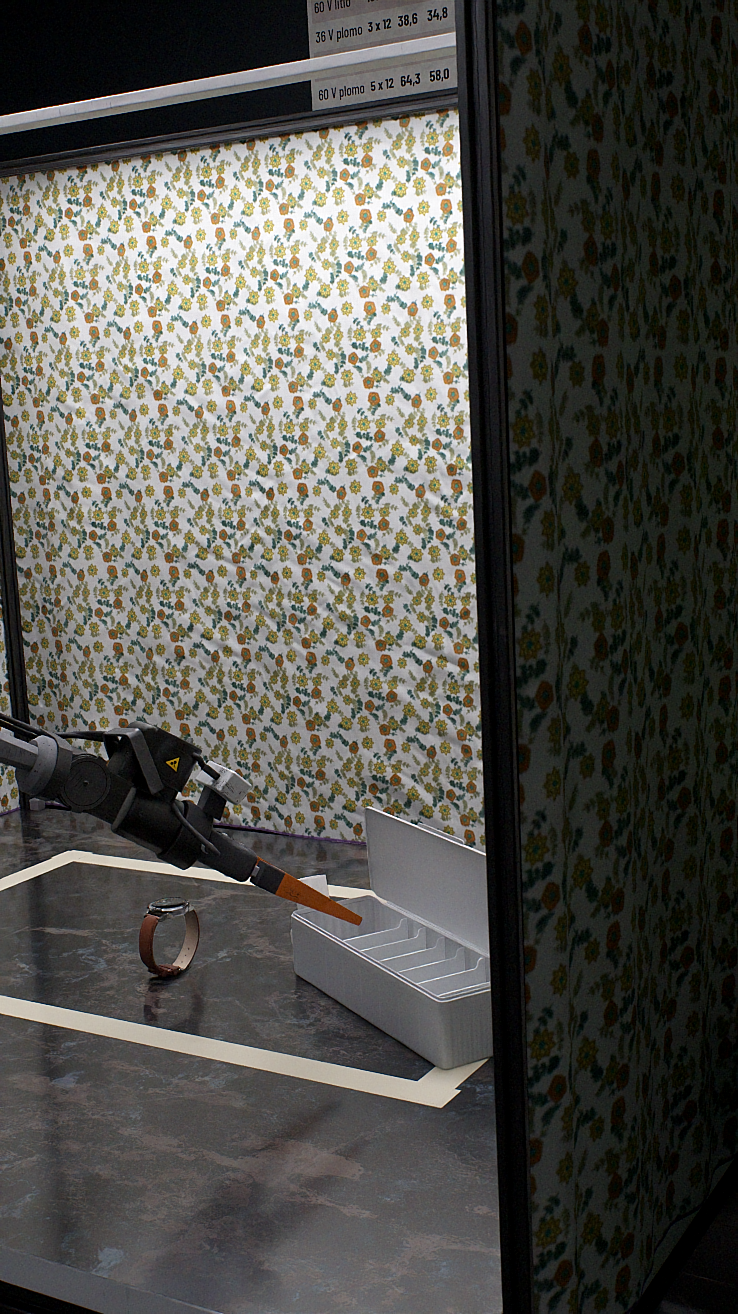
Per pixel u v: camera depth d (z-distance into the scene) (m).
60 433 2.405
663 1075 1.131
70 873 2.162
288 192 2.132
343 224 2.096
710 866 1.199
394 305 2.082
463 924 1.605
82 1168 1.299
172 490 2.319
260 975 1.731
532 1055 0.922
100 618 2.426
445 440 2.077
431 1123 1.351
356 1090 1.424
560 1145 0.945
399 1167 1.275
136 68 3.273
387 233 2.070
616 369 0.972
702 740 1.159
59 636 2.480
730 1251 2.419
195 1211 1.220
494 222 0.846
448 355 2.054
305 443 2.181
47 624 2.496
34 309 2.398
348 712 2.216
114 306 2.319
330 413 2.152
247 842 2.278
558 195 0.906
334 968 1.636
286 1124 1.362
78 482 2.400
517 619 0.878
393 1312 1.070
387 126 2.044
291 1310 1.078
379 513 2.144
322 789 2.260
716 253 1.143
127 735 1.459
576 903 0.975
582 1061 0.994
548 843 0.914
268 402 2.203
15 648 2.491
